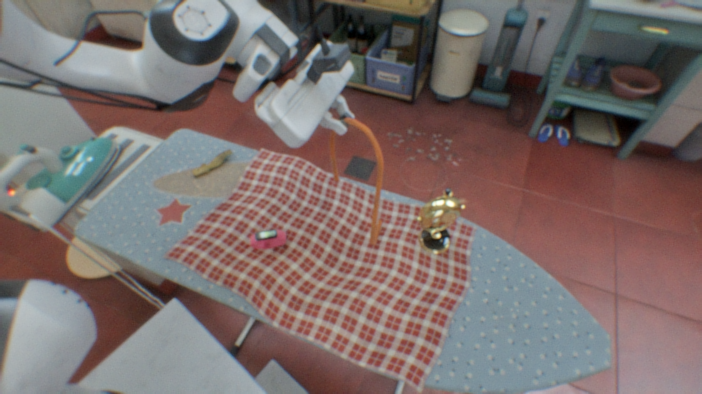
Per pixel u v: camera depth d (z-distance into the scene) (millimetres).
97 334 1497
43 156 783
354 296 685
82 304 337
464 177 1978
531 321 651
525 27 2180
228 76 2628
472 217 1814
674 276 1595
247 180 873
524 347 623
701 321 1472
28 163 763
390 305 673
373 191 845
